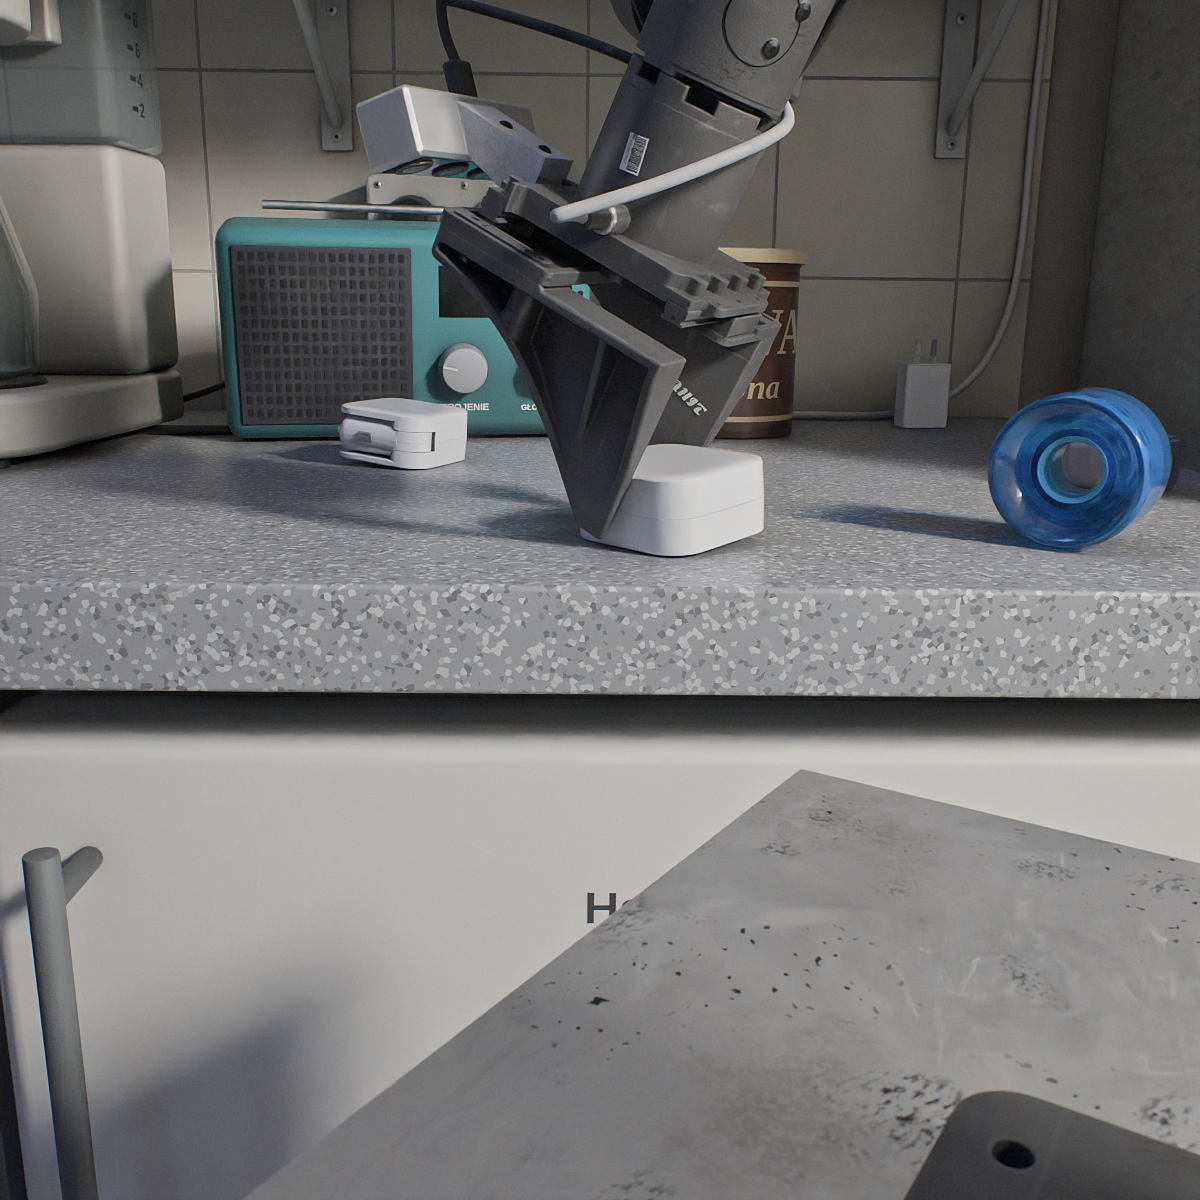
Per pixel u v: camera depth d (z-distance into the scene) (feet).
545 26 1.522
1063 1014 0.724
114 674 1.317
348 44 2.986
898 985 0.753
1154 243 2.818
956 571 1.391
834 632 1.312
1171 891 0.877
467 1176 0.586
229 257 2.357
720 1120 0.628
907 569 1.398
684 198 1.363
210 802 1.448
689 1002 0.733
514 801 1.450
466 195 2.965
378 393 2.514
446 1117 0.628
